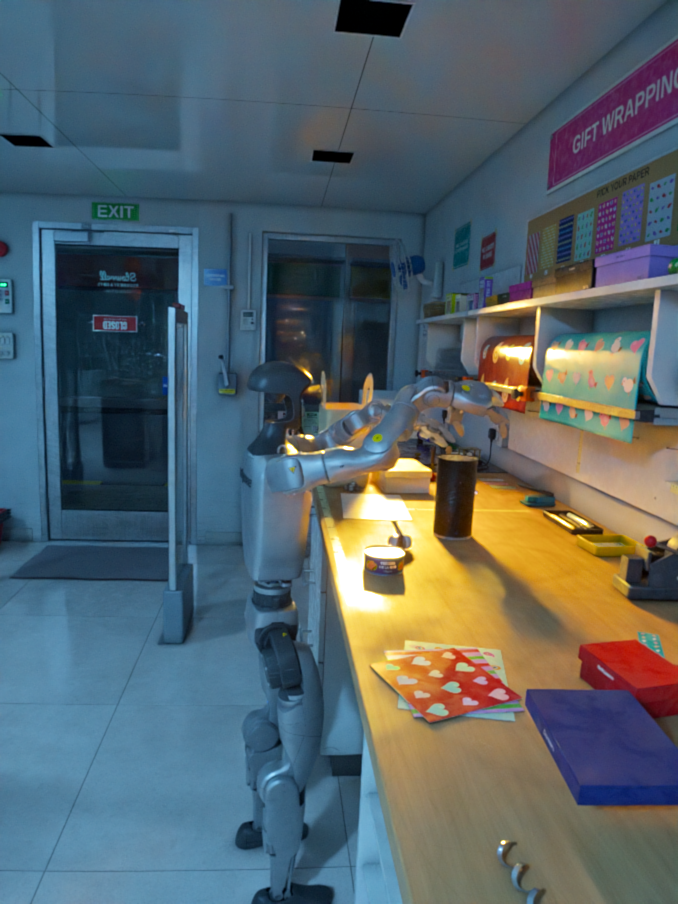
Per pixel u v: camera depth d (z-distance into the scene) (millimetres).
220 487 4262
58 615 3099
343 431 1569
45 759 2015
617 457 1665
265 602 1444
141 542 4288
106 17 1688
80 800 1840
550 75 1948
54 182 3570
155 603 3306
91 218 3894
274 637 1405
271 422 1396
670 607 1183
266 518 1344
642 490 1544
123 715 2291
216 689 2503
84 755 2050
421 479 2071
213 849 1685
